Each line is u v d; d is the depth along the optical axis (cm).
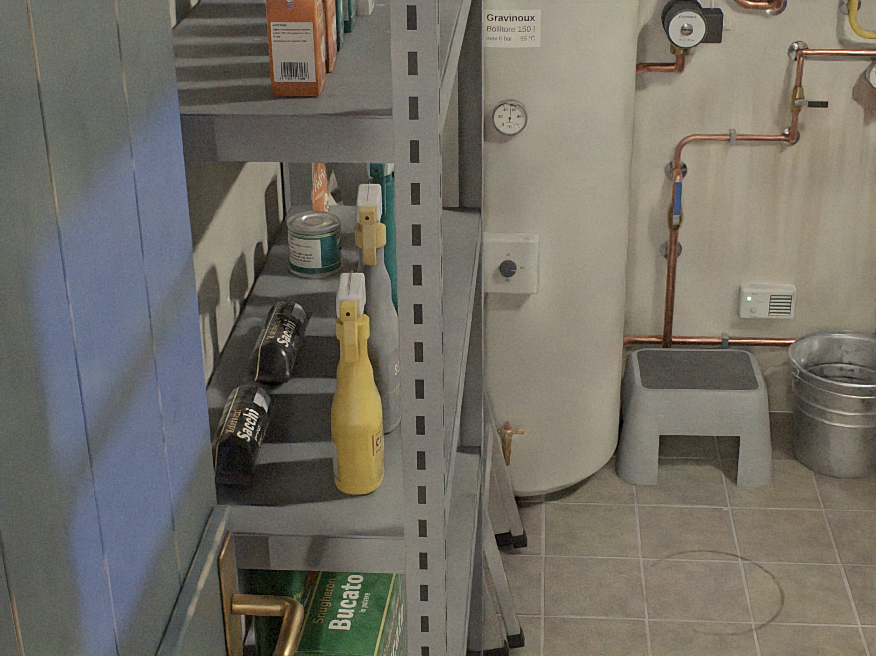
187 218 107.6
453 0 157.3
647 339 343.0
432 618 141.6
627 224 300.2
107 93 87.2
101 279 86.7
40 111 75.6
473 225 211.0
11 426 72.3
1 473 71.0
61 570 80.4
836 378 337.4
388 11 153.0
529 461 304.3
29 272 74.4
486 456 272.7
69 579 81.8
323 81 126.2
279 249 203.7
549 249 283.5
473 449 235.5
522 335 291.0
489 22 263.4
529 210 279.1
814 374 335.9
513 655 269.1
